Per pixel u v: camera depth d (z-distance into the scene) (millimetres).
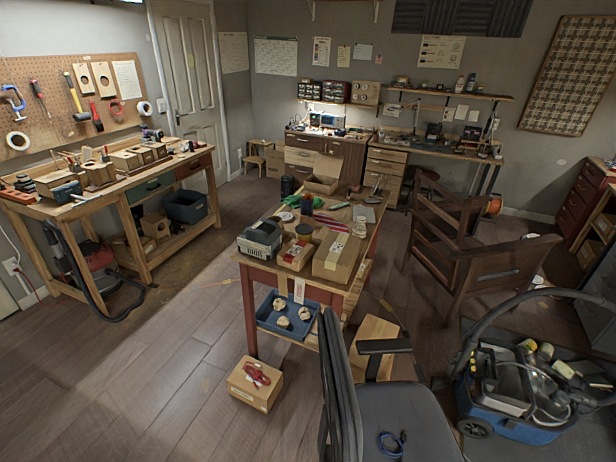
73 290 2183
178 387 1790
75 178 1928
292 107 4115
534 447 1589
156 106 2870
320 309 1888
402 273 2666
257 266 1438
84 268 1951
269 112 4281
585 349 2111
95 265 2159
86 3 2142
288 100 4089
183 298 2380
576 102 2919
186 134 3321
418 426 1216
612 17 2566
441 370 1940
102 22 2266
